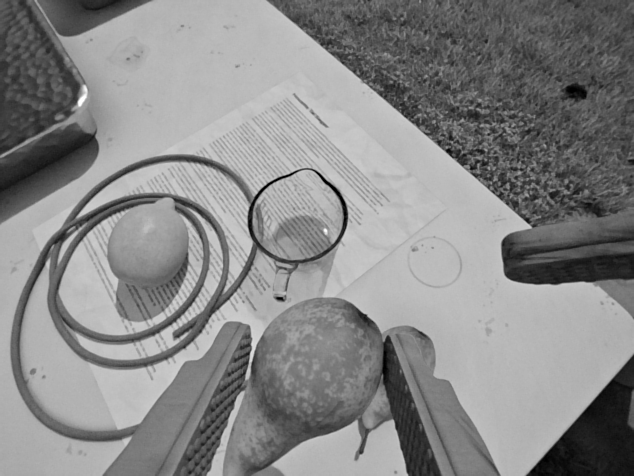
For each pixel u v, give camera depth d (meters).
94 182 0.416
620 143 1.248
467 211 0.378
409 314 0.335
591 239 0.077
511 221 0.370
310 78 0.472
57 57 0.415
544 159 1.245
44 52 0.422
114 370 0.324
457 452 0.079
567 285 0.339
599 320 0.324
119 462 0.071
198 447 0.084
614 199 1.142
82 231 0.380
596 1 1.585
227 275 0.353
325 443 0.293
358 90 0.459
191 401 0.091
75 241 0.376
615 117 1.284
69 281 0.363
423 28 1.566
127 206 0.394
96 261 0.372
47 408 0.313
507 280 0.344
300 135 0.430
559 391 0.301
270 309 0.342
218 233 0.372
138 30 0.532
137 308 0.348
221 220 0.386
